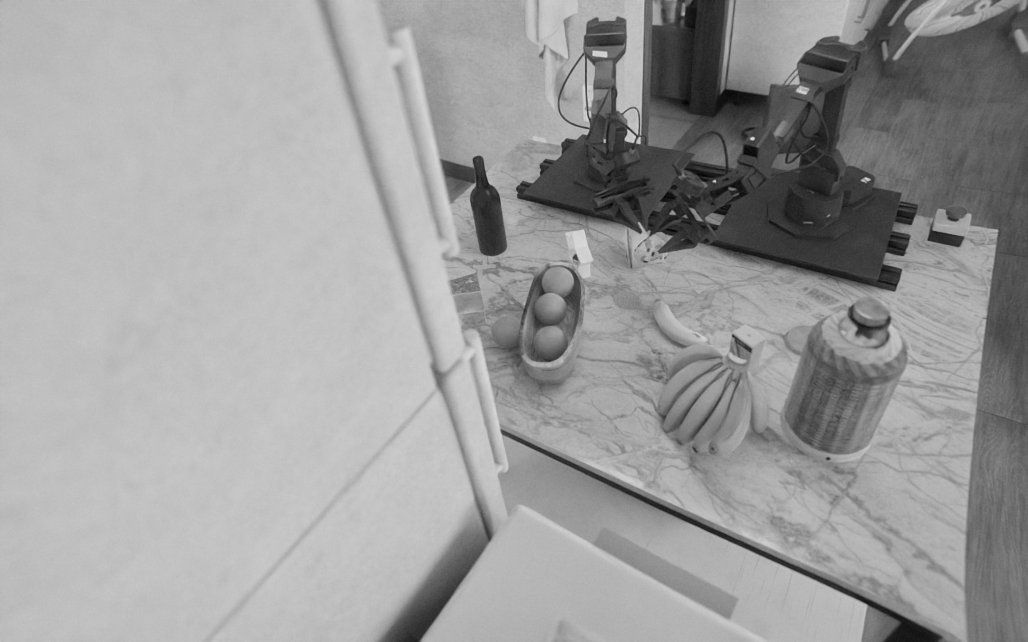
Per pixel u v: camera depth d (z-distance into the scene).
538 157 1.987
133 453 0.417
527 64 2.699
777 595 1.416
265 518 0.547
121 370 0.392
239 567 0.538
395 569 0.772
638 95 2.636
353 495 0.647
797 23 3.184
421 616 0.878
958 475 1.021
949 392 1.142
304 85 0.440
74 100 0.324
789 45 3.276
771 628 1.365
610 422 1.189
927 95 3.519
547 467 1.747
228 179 0.414
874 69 3.849
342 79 0.480
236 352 0.464
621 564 0.811
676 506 1.050
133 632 0.466
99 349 0.376
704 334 1.329
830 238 1.435
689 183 1.151
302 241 0.483
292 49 0.422
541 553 0.834
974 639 1.524
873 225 1.458
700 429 1.080
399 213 0.568
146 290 0.390
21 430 0.355
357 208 0.521
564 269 1.394
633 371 1.276
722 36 3.299
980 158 2.992
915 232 1.490
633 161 1.268
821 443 1.050
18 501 0.368
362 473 0.651
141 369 0.403
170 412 0.432
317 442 0.573
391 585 0.776
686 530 1.562
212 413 0.463
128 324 0.386
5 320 0.331
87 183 0.341
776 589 1.426
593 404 1.225
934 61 3.817
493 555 0.840
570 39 2.498
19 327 0.337
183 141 0.379
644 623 0.751
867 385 0.926
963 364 1.185
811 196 1.437
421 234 0.603
